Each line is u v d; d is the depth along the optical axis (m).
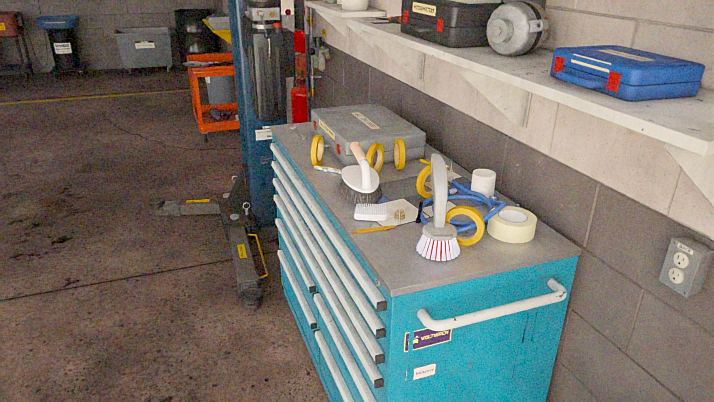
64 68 7.647
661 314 1.230
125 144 5.164
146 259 3.266
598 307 1.419
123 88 7.206
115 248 3.381
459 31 1.432
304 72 4.306
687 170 0.898
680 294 1.174
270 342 2.591
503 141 1.711
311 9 3.306
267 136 3.345
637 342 1.310
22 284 3.010
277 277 3.104
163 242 3.457
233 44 3.284
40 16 7.721
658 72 0.934
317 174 1.835
